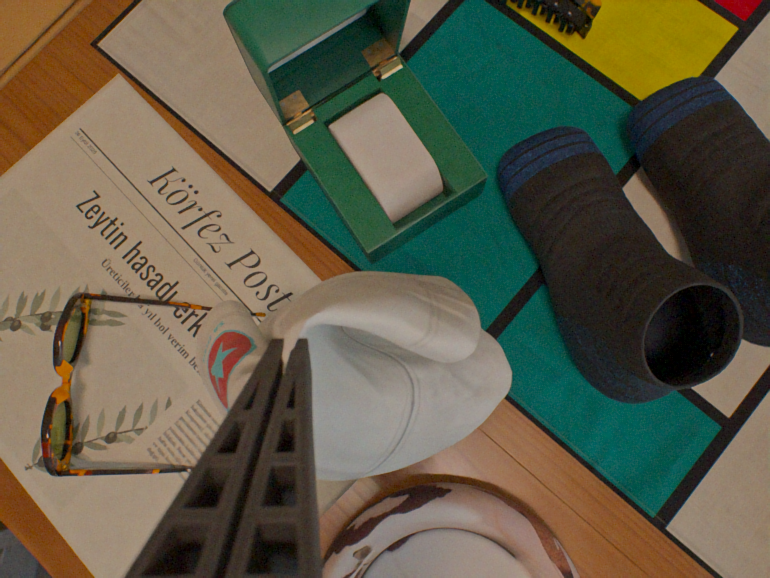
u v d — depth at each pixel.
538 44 0.506
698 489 0.432
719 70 0.494
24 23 0.524
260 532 0.108
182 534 0.108
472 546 0.414
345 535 0.405
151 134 0.508
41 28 0.522
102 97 0.517
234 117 0.507
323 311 0.166
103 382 0.468
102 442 0.459
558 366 0.453
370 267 0.476
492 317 0.463
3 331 0.480
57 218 0.497
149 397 0.464
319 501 0.443
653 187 0.477
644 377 0.342
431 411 0.248
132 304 0.466
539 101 0.496
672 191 0.434
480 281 0.469
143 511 0.448
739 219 0.387
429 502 0.402
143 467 0.445
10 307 0.484
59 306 0.482
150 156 0.504
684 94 0.423
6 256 0.493
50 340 0.477
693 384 0.341
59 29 0.530
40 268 0.489
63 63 0.526
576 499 0.435
